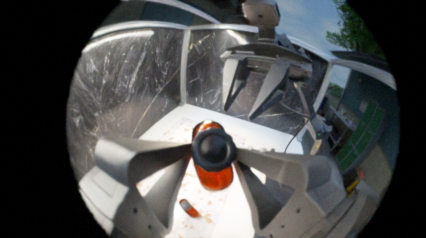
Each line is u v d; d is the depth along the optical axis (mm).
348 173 1269
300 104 807
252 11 83
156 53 518
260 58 139
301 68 112
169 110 938
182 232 260
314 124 264
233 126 953
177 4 190
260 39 129
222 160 69
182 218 322
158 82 676
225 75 139
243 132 910
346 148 1472
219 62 804
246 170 73
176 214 329
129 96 449
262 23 104
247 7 77
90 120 169
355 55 766
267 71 157
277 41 135
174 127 807
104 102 260
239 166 75
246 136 877
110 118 329
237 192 500
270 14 79
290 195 461
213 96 1000
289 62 121
